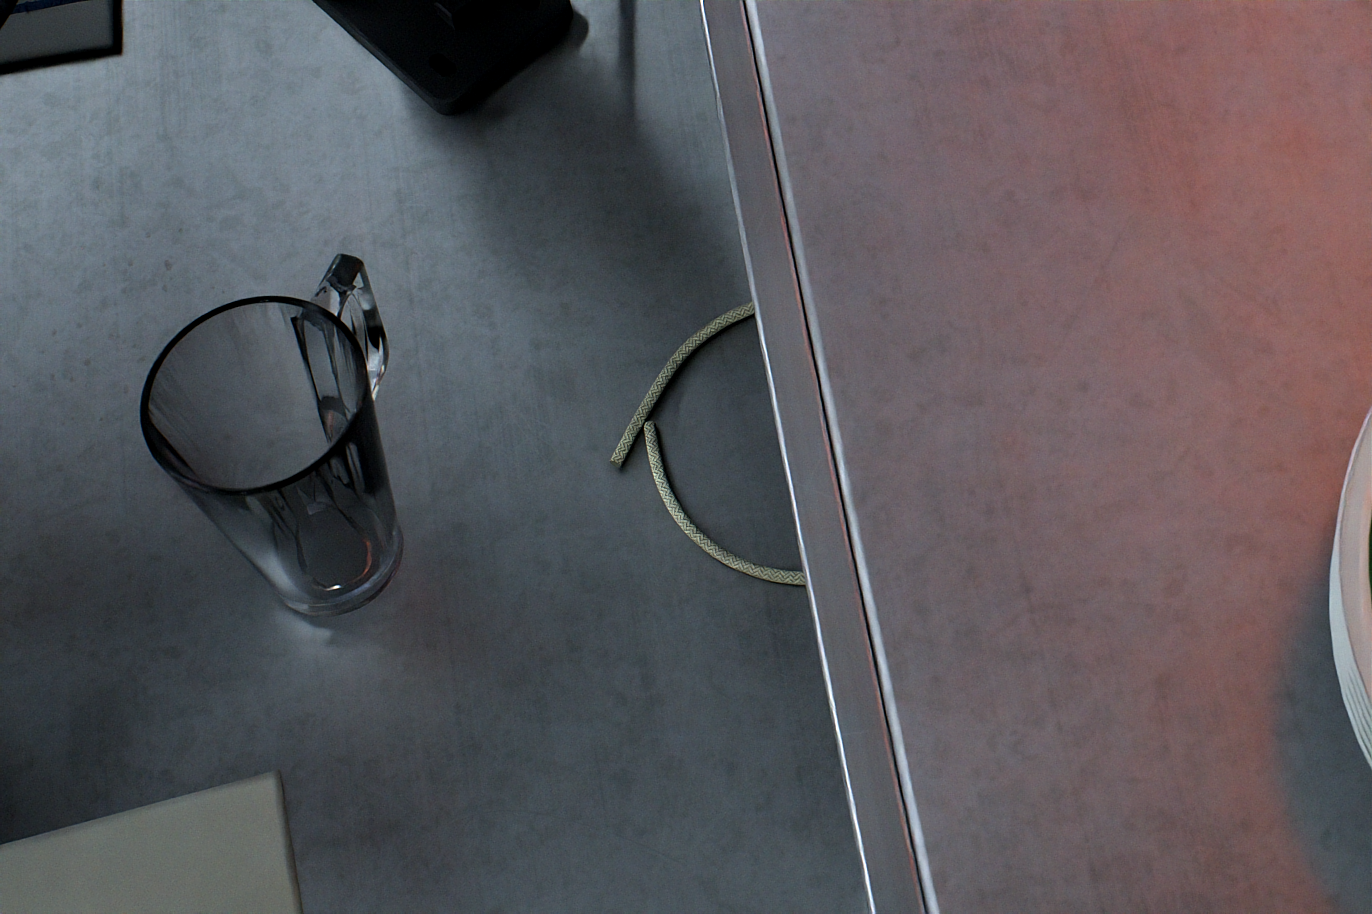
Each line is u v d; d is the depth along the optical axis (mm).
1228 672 821
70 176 1129
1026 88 934
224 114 1147
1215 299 890
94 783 988
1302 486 855
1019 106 930
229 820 981
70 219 1118
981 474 855
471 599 1030
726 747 1000
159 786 988
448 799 988
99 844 975
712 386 1081
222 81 1156
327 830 980
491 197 1126
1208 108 930
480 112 1149
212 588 1030
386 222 1119
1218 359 878
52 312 1094
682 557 1041
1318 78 937
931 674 819
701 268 1110
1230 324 885
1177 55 942
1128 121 927
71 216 1119
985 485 853
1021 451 860
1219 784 802
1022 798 799
